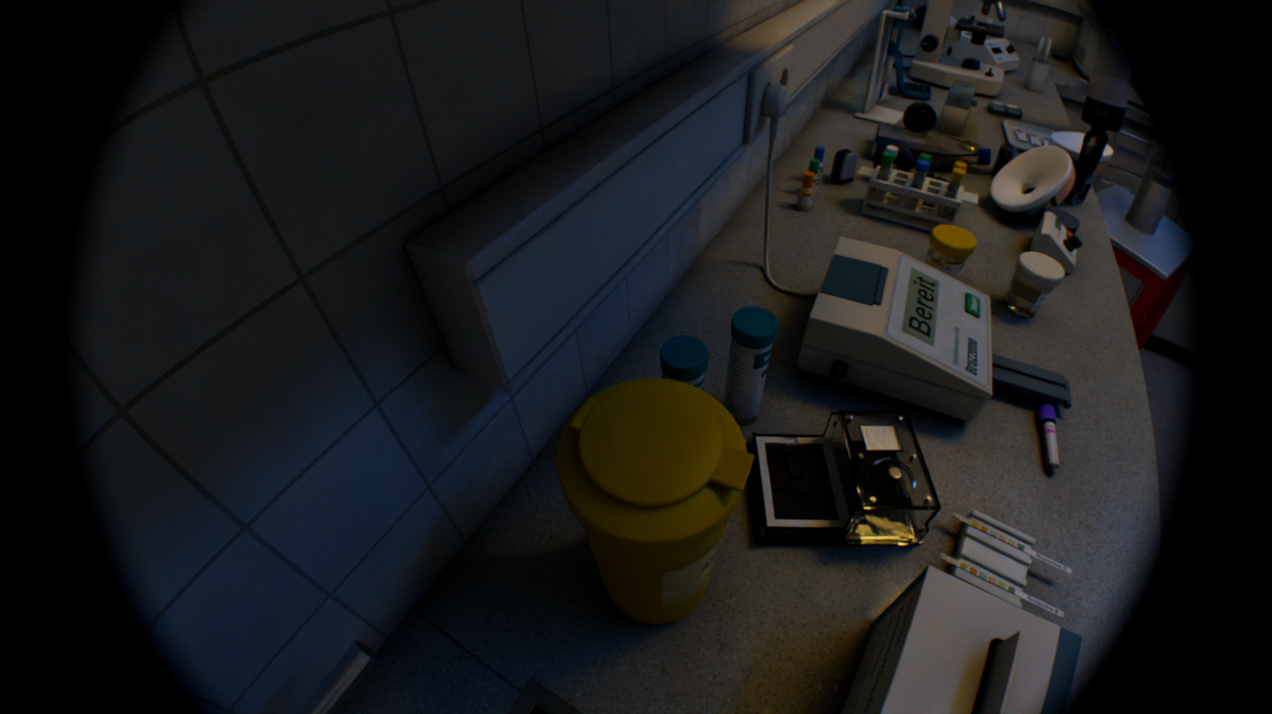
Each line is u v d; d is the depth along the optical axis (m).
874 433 0.445
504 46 0.304
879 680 0.282
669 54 0.484
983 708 0.238
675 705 0.347
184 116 0.171
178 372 0.199
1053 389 0.504
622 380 0.581
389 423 0.324
